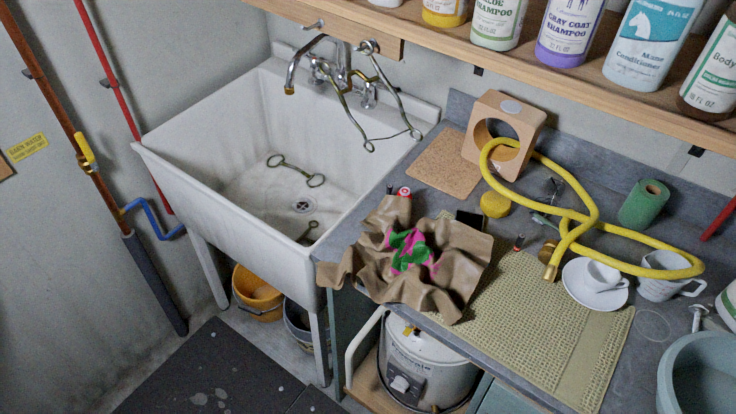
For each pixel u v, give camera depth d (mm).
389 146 1371
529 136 1045
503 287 950
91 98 1162
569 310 917
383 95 1385
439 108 1307
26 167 1106
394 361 1378
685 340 787
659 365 773
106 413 1637
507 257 1000
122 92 1223
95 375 1602
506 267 983
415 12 898
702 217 1053
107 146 1256
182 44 1308
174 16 1250
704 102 660
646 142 1032
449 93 1264
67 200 1230
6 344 1269
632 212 1032
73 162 1197
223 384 1700
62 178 1192
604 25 873
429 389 1397
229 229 1244
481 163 1124
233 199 1561
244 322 1876
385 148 1386
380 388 1600
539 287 951
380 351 1532
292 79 1201
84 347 1505
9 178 1085
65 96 1108
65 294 1355
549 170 1187
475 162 1190
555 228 1041
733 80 626
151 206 1475
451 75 1231
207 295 1935
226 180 1611
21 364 1337
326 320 1804
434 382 1357
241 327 1862
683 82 749
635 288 956
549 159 1189
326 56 1465
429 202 1109
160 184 1358
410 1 930
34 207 1165
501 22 760
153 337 1768
